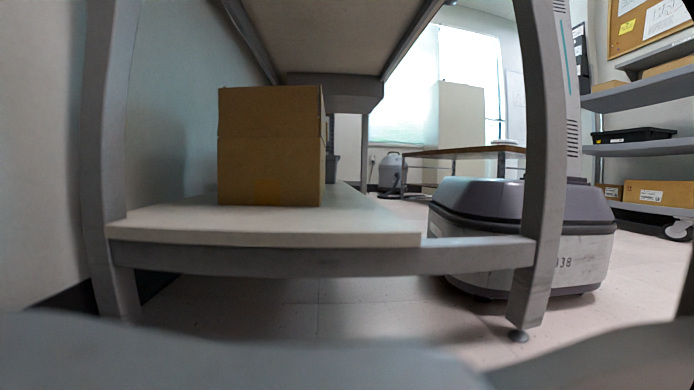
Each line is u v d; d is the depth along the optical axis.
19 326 0.078
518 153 1.325
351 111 2.004
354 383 0.078
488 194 0.464
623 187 1.179
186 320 0.414
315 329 0.426
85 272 0.306
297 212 0.424
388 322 0.450
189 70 0.628
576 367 0.087
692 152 0.948
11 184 0.206
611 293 0.446
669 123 1.123
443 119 2.764
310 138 0.477
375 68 1.434
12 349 0.068
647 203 0.985
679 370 0.084
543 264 0.327
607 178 1.558
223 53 0.850
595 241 0.392
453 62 3.155
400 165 2.862
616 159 1.460
